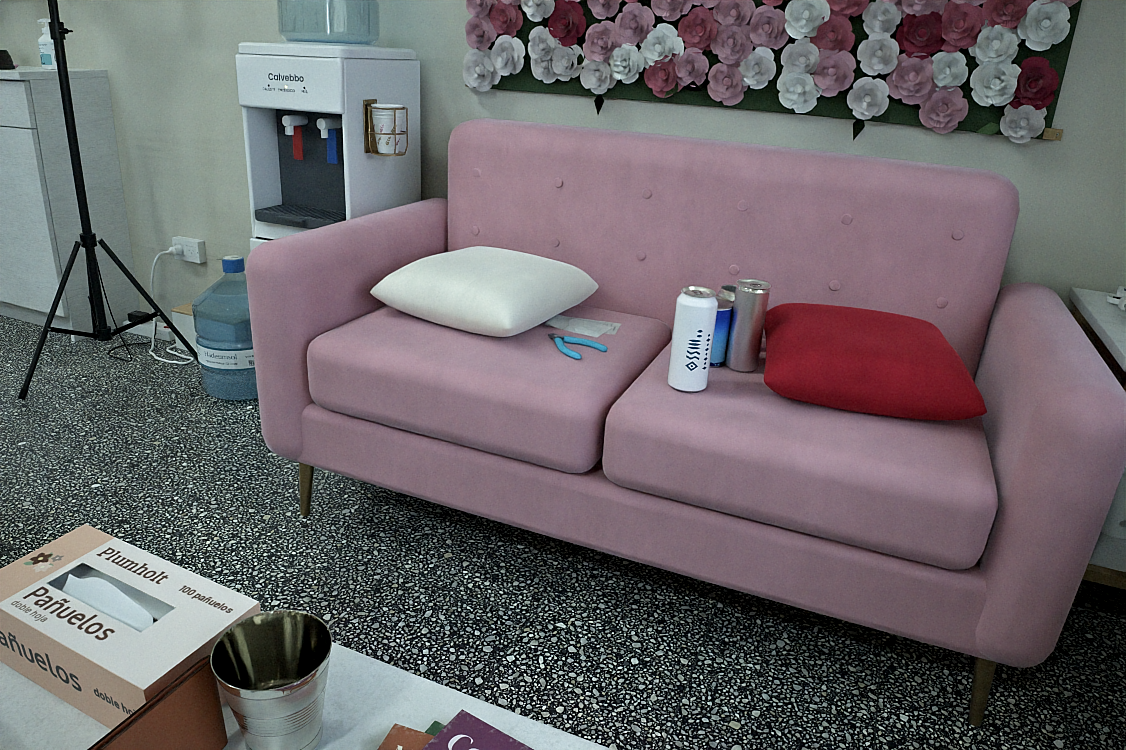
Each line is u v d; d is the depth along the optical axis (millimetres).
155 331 2529
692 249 1579
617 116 1817
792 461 1115
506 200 1705
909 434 1166
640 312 1670
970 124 1528
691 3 1631
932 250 1402
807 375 1189
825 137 1655
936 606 1112
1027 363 1112
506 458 1344
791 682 1273
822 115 1632
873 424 1193
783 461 1119
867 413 1230
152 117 2384
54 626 588
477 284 1429
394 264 1662
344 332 1440
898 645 1369
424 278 1471
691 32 1644
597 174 1604
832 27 1533
